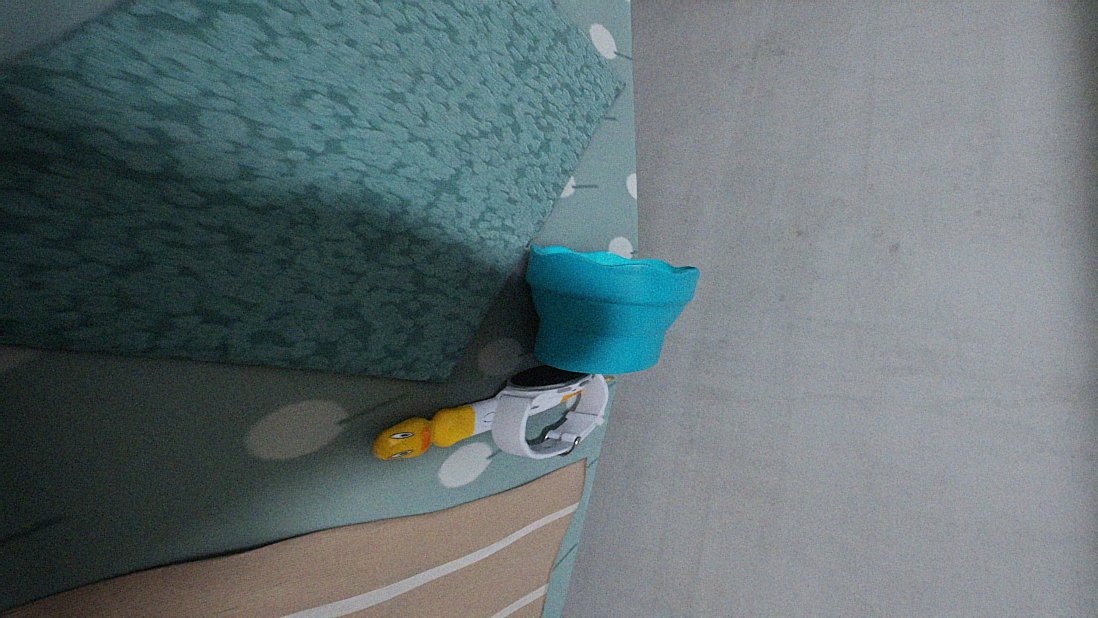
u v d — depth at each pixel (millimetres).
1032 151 292
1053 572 218
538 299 202
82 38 106
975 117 316
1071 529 220
